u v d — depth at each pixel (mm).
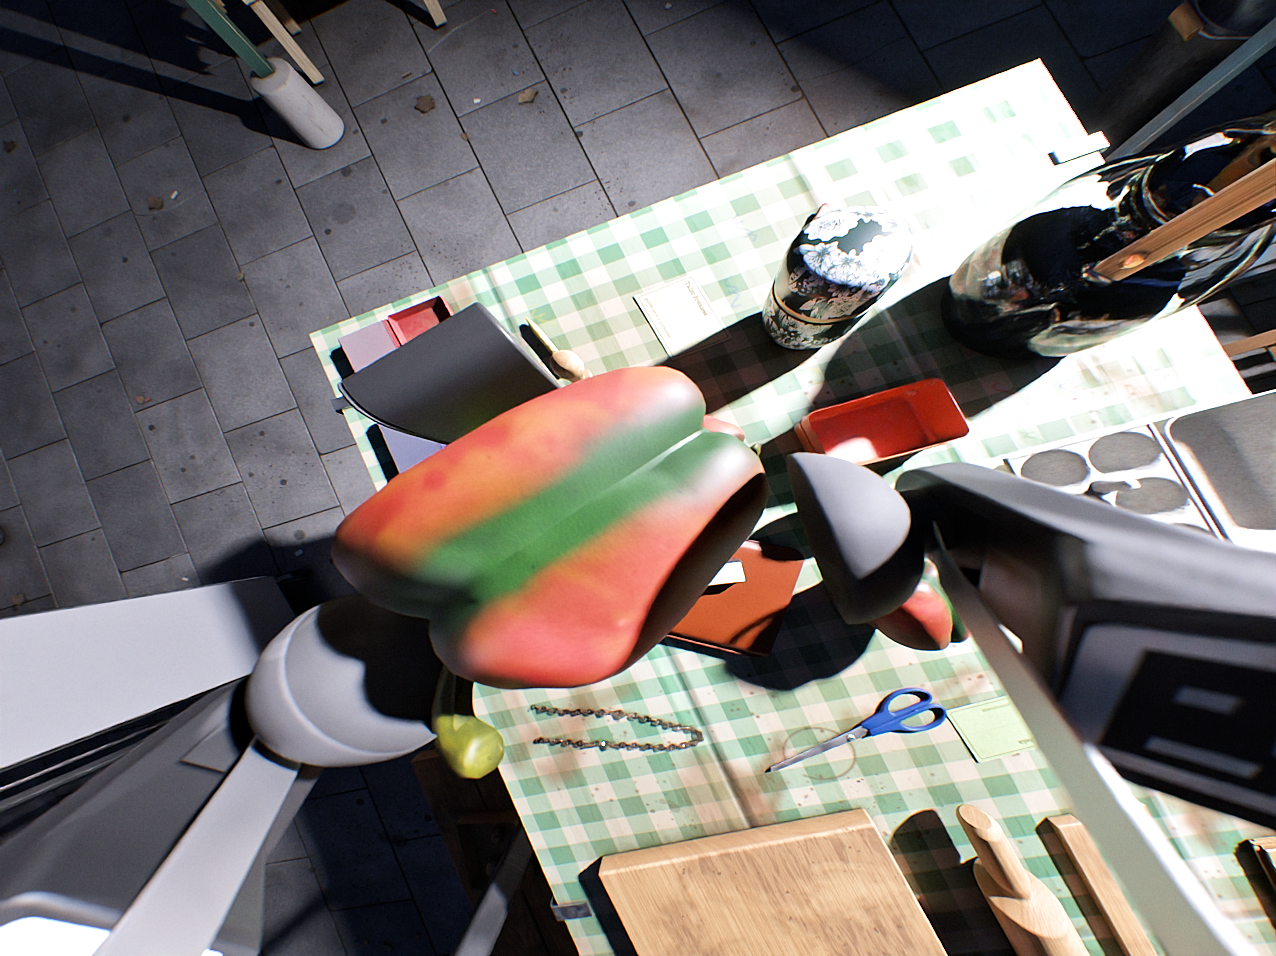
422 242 1100
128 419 1232
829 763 258
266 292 1168
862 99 944
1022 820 242
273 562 1153
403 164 1111
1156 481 209
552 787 284
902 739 252
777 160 268
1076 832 231
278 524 1154
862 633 256
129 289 1239
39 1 1307
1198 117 848
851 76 948
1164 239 144
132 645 740
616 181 1025
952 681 248
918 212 255
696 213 275
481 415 132
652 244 279
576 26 1046
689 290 274
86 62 1275
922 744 250
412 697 59
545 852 284
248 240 1180
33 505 1281
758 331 268
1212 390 231
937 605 183
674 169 1004
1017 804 242
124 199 1246
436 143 1098
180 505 1201
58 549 1265
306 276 1150
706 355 272
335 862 1112
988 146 250
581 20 1044
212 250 1197
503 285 294
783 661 263
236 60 1197
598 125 1033
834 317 208
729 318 271
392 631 65
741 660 266
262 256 1174
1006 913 212
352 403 106
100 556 1241
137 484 1225
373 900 1093
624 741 277
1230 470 228
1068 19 885
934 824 249
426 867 1073
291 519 1146
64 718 625
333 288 1137
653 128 1013
